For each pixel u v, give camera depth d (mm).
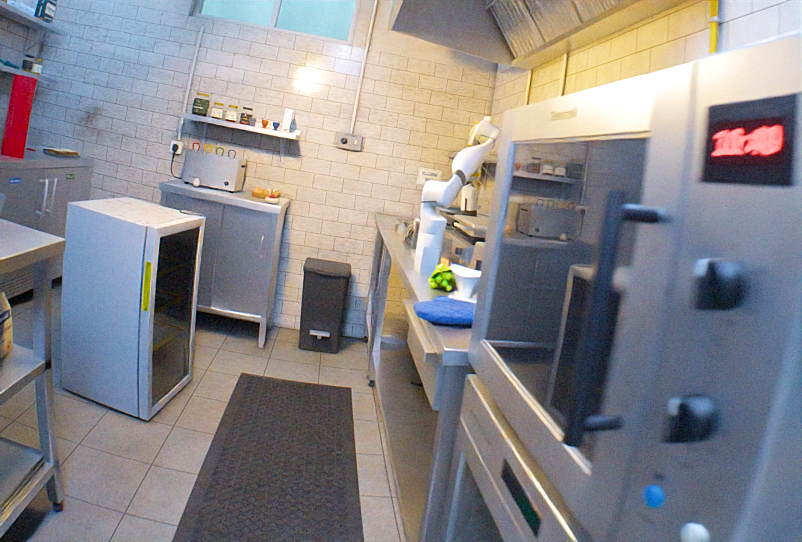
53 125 2694
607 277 430
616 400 442
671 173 451
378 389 1986
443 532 842
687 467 319
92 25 2839
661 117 484
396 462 1415
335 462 1610
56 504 829
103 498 974
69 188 2386
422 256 1674
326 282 2782
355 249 3195
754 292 317
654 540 317
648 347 419
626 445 403
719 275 331
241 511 1166
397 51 3414
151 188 2864
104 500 968
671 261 421
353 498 1402
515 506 583
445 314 1129
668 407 367
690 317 377
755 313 309
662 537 311
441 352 980
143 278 1567
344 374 2493
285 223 3091
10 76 2392
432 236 1690
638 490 363
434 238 1691
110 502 972
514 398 676
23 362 846
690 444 327
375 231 3244
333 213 3184
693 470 312
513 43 2795
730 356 320
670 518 312
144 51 2937
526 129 865
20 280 1902
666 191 452
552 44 2301
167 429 1492
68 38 2778
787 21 1076
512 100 3117
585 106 659
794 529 261
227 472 1350
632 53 1806
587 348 421
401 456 1460
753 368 295
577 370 422
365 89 3328
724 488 276
